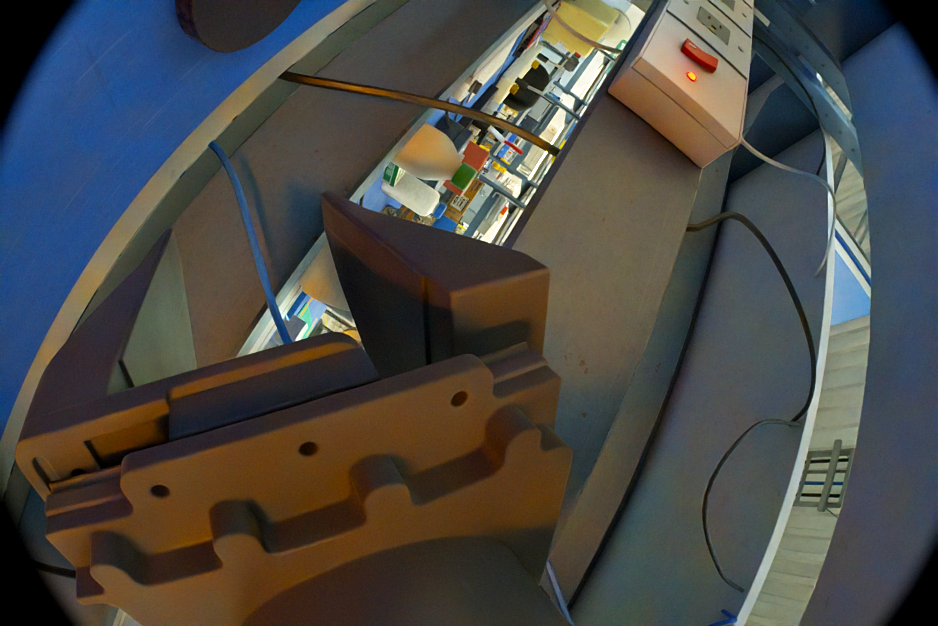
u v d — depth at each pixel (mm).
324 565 52
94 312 66
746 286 733
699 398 696
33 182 95
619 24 1425
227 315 251
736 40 295
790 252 652
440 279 77
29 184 93
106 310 67
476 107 1292
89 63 91
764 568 389
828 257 554
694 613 424
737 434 564
